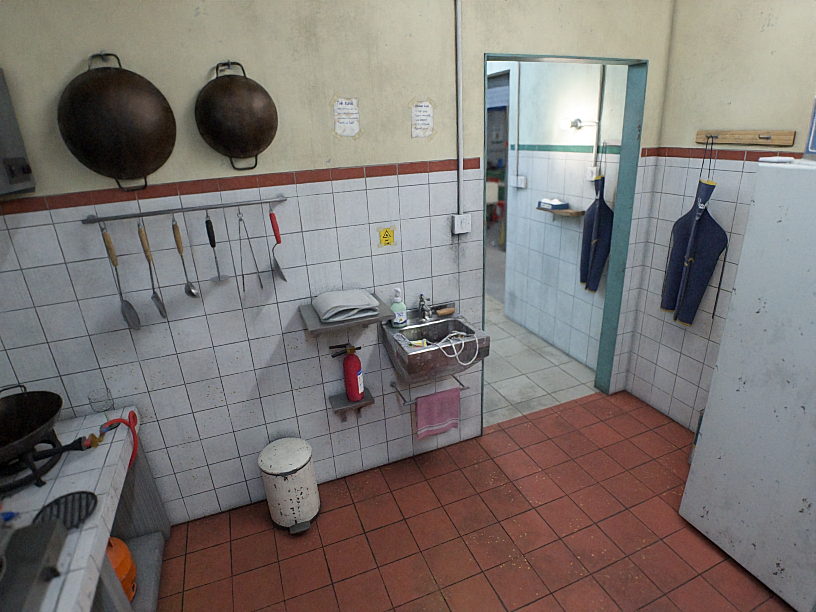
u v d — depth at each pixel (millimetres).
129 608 1414
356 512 2177
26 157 1441
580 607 1667
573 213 3093
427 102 1926
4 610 936
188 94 1594
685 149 2330
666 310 2589
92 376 1782
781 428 1504
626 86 2418
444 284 2257
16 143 1381
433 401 2192
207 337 1907
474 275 2305
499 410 2921
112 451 1592
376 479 2385
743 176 2074
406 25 1791
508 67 3628
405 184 2012
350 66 1766
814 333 1360
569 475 2335
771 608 1588
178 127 1617
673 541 1910
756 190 1453
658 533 1956
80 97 1396
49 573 1056
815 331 1356
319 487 2347
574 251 3304
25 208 1517
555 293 3603
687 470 2307
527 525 2050
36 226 1547
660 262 2615
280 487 1988
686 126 2299
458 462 2479
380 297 2149
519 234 3927
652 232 2630
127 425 1720
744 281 1548
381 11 1740
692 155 2300
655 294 2689
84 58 1444
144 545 1940
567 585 1757
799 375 1422
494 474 2376
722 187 2182
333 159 1862
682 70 2255
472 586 1780
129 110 1446
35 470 1404
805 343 1390
